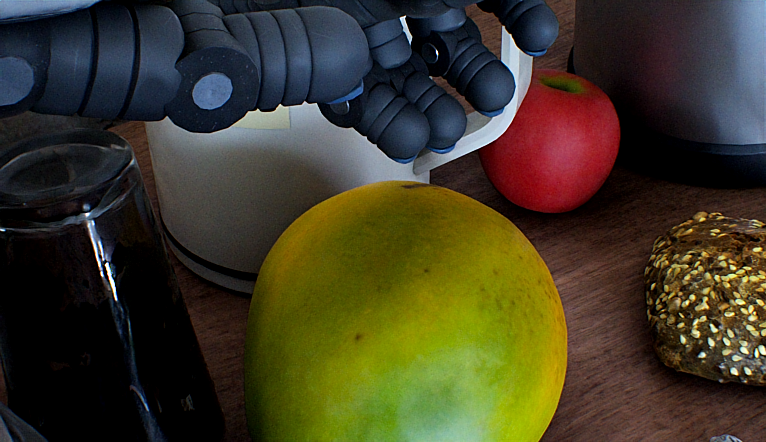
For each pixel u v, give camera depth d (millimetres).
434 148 684
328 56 429
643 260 870
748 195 909
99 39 405
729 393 792
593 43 921
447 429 666
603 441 771
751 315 783
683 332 790
